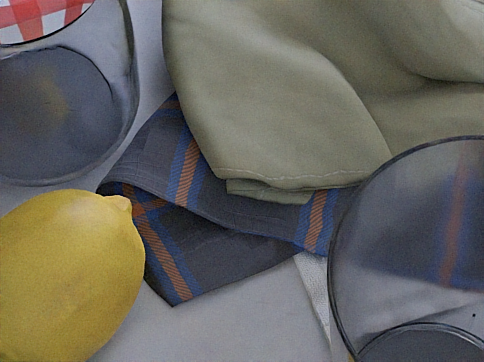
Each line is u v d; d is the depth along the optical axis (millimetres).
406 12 420
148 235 425
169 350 409
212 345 410
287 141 417
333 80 418
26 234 370
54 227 371
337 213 426
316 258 421
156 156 424
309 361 407
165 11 447
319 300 414
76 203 380
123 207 400
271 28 440
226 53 428
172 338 411
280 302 418
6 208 434
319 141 417
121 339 410
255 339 411
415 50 422
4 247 369
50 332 365
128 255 381
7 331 364
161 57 467
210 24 435
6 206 434
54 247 368
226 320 414
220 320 414
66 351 371
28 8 353
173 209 430
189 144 429
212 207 423
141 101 457
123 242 380
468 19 414
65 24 363
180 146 428
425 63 422
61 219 374
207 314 415
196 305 417
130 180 415
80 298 367
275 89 420
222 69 426
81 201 381
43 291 363
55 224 372
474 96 411
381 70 447
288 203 426
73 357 375
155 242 423
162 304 417
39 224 372
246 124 418
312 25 450
